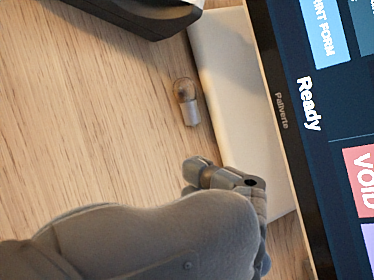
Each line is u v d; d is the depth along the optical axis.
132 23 0.355
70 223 0.141
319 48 0.329
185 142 0.400
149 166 0.377
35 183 0.324
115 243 0.140
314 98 0.341
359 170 0.332
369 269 0.347
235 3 0.447
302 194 0.366
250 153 0.416
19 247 0.131
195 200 0.162
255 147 0.420
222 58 0.407
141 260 0.144
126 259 0.141
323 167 0.350
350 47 0.317
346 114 0.330
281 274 0.450
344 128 0.333
